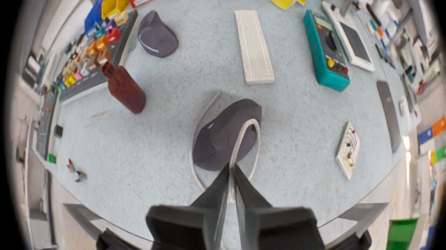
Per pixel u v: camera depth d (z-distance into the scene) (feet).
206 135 0.632
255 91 0.742
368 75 0.822
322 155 0.632
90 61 0.627
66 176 0.545
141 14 1.027
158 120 0.701
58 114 0.733
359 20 1.162
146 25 0.668
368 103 0.728
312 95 0.737
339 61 0.681
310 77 0.775
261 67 0.751
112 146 0.654
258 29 0.846
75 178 0.558
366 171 0.573
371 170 0.568
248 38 0.818
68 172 0.560
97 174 0.593
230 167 0.364
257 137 0.551
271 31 0.885
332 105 0.719
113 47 0.756
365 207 0.652
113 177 0.599
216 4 0.985
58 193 2.549
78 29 1.309
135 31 0.938
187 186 0.606
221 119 0.467
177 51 0.837
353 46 0.803
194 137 0.674
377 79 0.821
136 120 0.702
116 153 0.642
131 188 0.589
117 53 0.735
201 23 0.912
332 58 0.683
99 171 0.601
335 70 0.655
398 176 2.651
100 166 0.611
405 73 0.922
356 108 0.713
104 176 0.595
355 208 0.785
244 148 0.546
